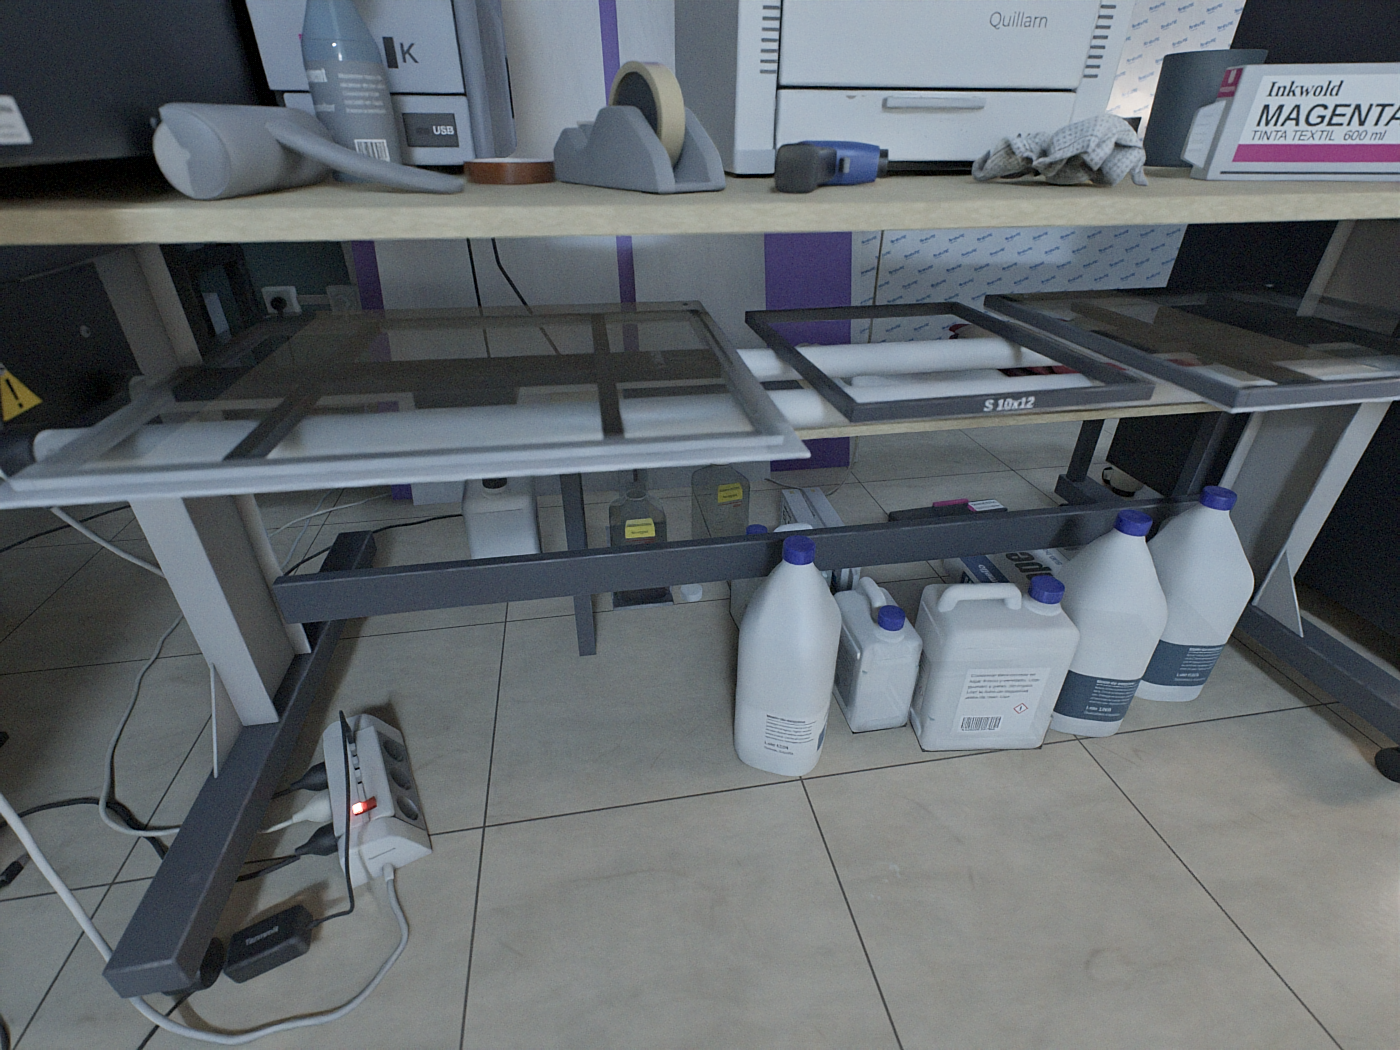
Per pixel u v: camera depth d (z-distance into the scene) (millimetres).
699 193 618
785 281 1758
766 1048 706
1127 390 584
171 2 563
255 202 520
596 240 1635
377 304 1610
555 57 1537
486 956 782
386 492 1759
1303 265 1257
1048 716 1005
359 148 667
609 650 1236
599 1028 721
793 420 611
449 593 1000
